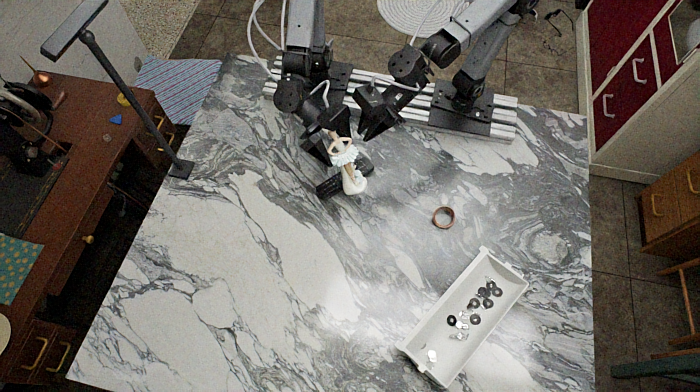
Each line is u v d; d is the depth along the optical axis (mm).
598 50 2173
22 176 1215
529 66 2416
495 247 1121
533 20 2588
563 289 1069
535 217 1161
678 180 1711
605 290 1823
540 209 1172
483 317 1024
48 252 1112
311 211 1171
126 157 1406
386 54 2462
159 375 980
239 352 1003
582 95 2240
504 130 1251
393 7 2632
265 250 1119
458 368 932
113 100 1345
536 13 2567
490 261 1072
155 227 1151
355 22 2585
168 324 1033
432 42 917
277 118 1319
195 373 982
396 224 1152
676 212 1686
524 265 1098
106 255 1904
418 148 1266
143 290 1071
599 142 1967
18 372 1043
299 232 1143
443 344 1006
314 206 1178
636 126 1723
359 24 2577
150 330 1026
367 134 999
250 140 1281
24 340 1045
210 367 988
